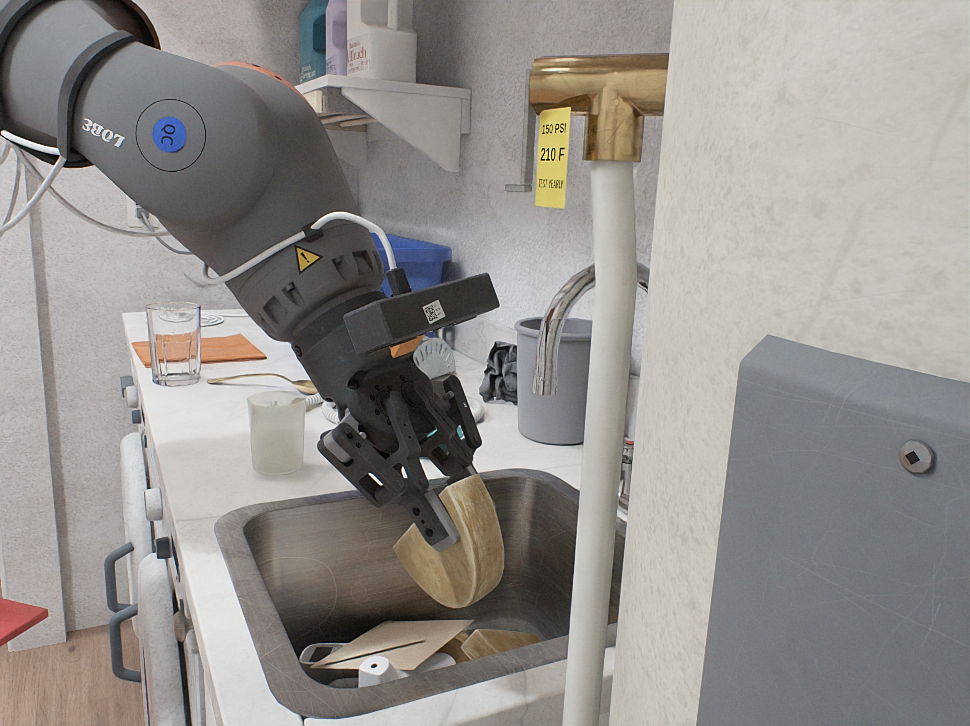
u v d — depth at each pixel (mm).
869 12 195
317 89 1497
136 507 1539
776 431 219
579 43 1203
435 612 945
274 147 487
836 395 201
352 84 1436
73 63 479
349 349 507
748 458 230
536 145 1337
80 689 1908
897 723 195
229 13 1982
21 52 508
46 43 499
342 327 508
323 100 1454
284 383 1341
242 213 491
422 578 579
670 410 295
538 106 411
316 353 513
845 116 204
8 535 1974
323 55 1806
